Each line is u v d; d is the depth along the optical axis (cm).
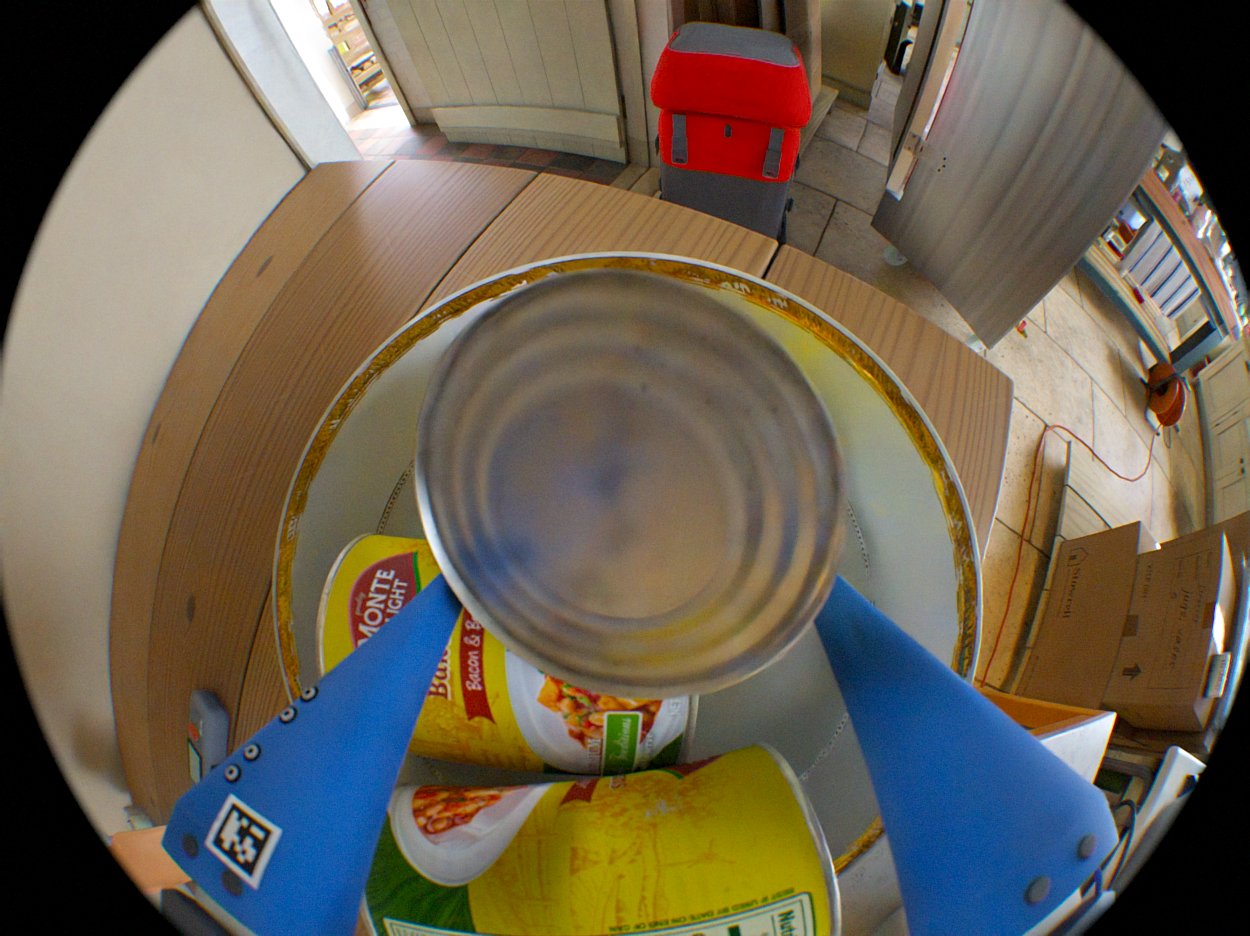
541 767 10.3
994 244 66.6
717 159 74.4
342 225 27.1
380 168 28.9
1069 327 101.4
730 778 8.2
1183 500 74.4
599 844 6.7
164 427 24.9
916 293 107.6
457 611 8.8
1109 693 36.3
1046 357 99.4
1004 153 46.1
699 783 8.3
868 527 14.2
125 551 22.3
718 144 70.4
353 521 15.1
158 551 21.6
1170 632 24.3
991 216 62.0
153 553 21.6
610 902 5.5
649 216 23.7
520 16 71.7
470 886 5.6
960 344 20.2
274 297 26.0
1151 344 78.7
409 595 10.4
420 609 7.9
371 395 14.7
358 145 159.5
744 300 14.4
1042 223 49.4
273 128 23.8
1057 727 19.9
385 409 15.2
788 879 5.4
